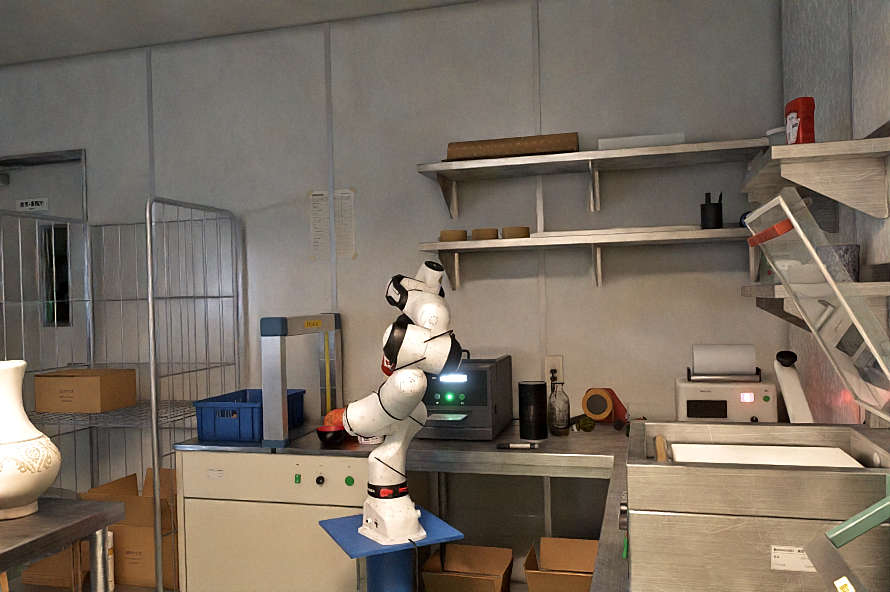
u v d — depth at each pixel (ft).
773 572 3.559
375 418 6.762
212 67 10.852
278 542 8.628
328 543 8.457
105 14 9.861
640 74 9.227
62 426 12.166
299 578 8.562
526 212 9.638
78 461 12.091
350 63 10.268
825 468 3.543
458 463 7.966
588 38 9.391
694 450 4.588
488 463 7.780
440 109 9.930
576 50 9.434
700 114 9.044
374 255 10.216
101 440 11.477
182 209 11.025
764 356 8.891
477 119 9.795
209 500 8.870
